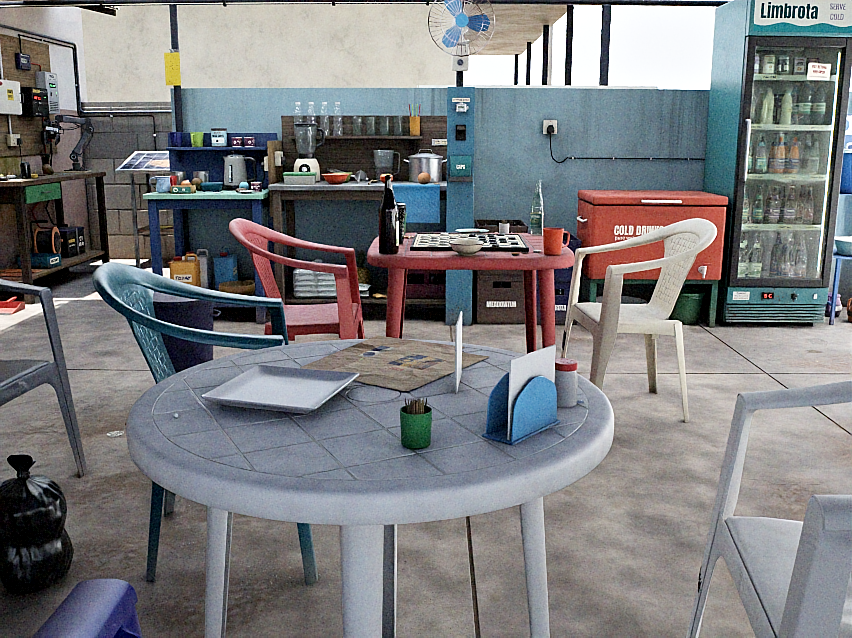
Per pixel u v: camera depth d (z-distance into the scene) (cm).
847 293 561.3
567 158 543.7
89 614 82.4
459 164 475.2
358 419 127.0
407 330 491.3
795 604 113.1
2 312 536.7
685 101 534.5
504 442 117.1
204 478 106.3
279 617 197.6
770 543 146.6
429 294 512.4
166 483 111.0
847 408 350.7
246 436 119.6
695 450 303.9
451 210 488.8
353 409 131.6
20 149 622.1
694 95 533.5
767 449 304.6
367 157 535.9
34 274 576.0
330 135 533.1
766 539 148.0
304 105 538.3
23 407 349.6
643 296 563.7
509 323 507.7
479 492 104.0
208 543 144.3
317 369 153.3
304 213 554.1
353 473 106.6
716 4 515.3
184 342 357.0
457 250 299.7
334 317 330.2
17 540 200.8
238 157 516.2
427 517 102.4
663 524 245.7
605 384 385.2
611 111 536.6
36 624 193.3
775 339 471.3
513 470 107.7
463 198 487.1
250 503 103.4
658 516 250.9
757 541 147.2
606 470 285.8
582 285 562.6
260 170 536.4
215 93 537.2
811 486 271.9
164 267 724.3
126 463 290.4
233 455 112.7
